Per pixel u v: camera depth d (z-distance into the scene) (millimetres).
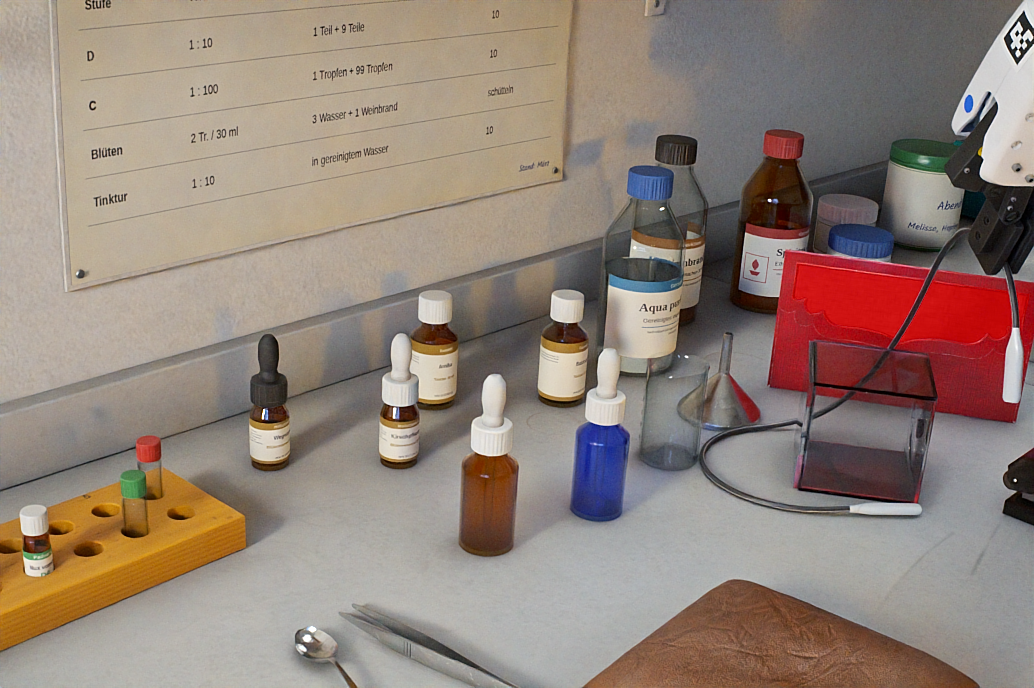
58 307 817
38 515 673
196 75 834
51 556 686
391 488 840
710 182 1286
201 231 873
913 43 1498
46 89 768
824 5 1341
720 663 621
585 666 677
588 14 1089
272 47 870
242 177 884
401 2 937
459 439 910
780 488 869
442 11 968
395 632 693
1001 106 658
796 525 825
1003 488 885
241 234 897
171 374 873
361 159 954
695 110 1234
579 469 879
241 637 682
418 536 788
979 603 750
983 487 885
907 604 746
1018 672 688
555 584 748
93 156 799
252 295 925
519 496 840
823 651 636
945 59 1566
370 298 1007
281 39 873
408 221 1012
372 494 832
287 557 757
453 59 990
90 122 791
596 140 1144
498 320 1093
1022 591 764
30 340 809
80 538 719
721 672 614
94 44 777
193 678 648
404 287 1030
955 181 698
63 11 756
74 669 647
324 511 808
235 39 847
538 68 1059
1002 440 956
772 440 936
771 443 931
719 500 850
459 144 1021
